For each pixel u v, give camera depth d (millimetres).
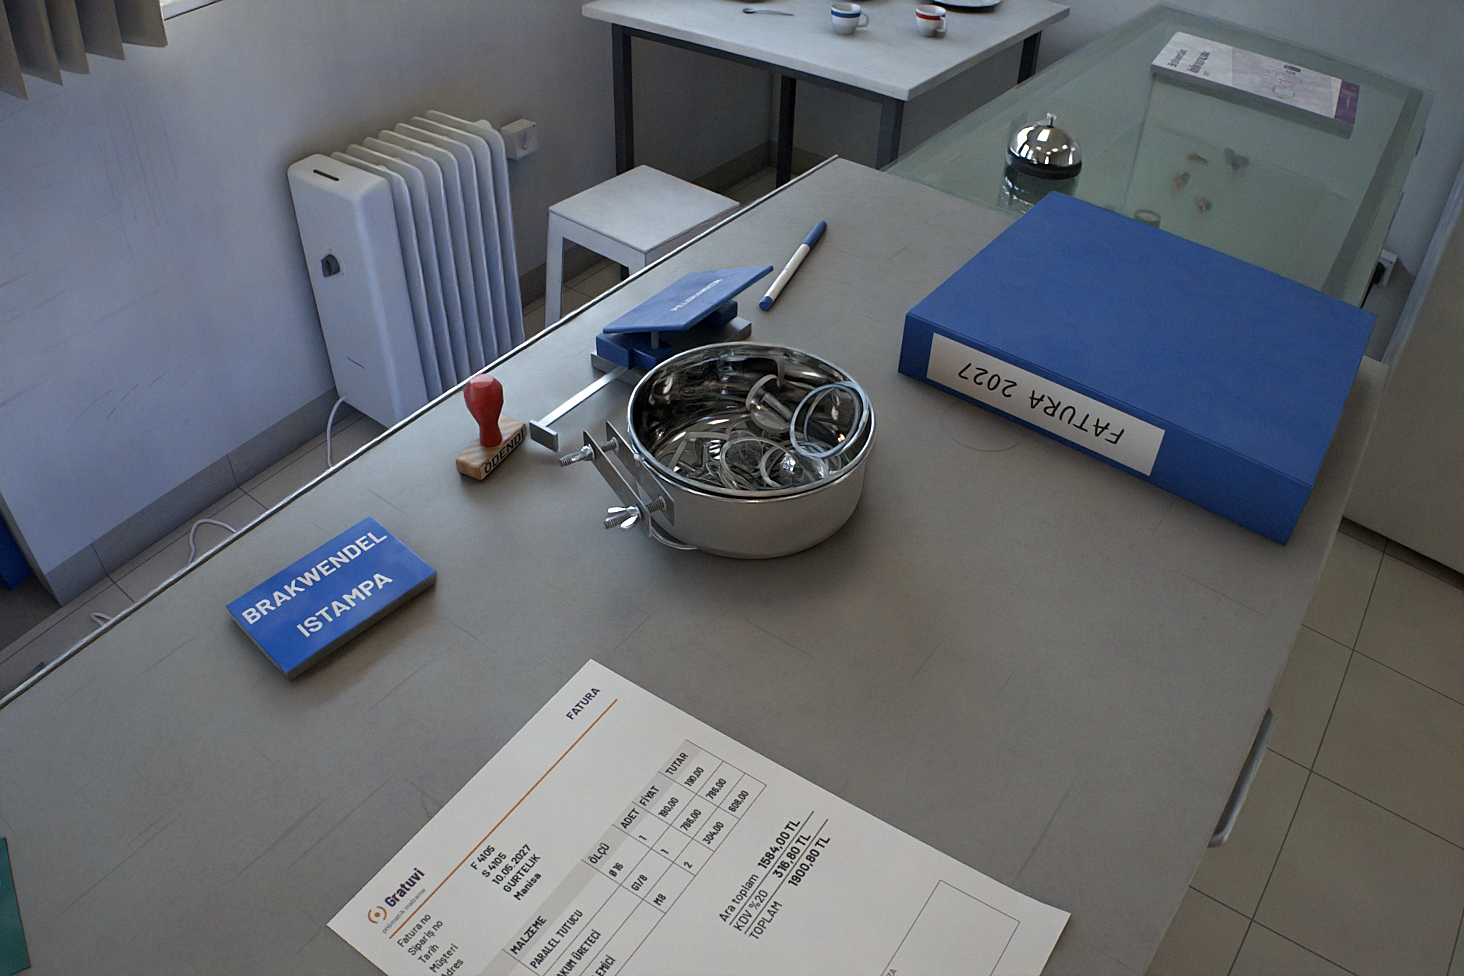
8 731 558
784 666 619
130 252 1703
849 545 694
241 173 1823
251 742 566
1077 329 794
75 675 592
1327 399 741
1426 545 1982
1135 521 717
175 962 466
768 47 2000
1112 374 752
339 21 1842
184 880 500
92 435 1787
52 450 1727
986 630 642
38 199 1516
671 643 630
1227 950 1435
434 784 553
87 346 1707
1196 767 568
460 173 1993
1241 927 1462
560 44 2337
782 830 539
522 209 2485
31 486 1717
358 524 679
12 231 1500
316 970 471
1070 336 786
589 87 2480
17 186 1475
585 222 2045
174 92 1636
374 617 631
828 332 876
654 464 647
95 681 590
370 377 2084
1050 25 2489
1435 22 1921
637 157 2746
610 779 559
